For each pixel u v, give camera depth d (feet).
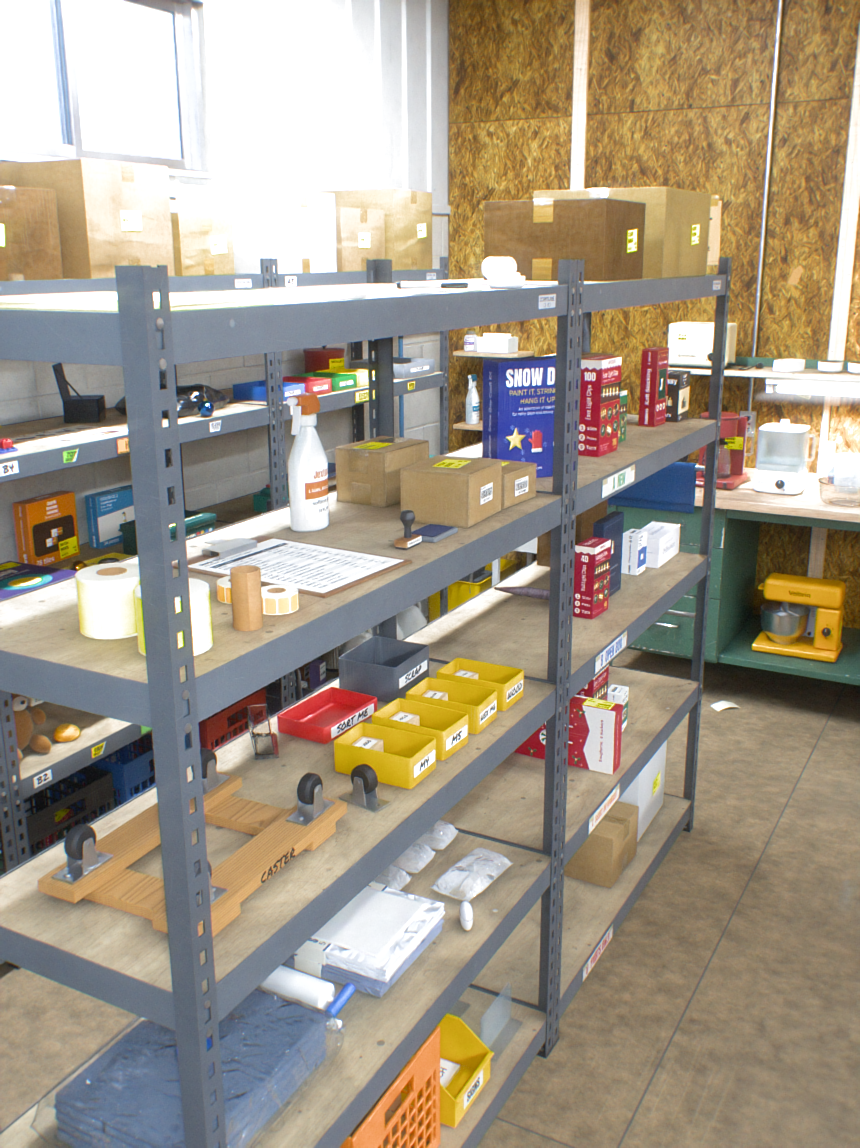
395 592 5.584
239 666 4.514
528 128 17.079
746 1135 7.904
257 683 4.639
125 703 4.311
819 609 15.002
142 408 3.885
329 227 12.566
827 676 14.621
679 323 15.734
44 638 4.750
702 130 15.886
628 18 15.988
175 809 4.311
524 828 8.707
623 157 16.506
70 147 11.253
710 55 15.590
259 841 5.581
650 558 10.845
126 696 4.299
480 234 17.880
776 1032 8.948
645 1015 9.152
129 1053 5.840
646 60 16.013
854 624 16.585
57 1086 6.024
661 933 10.255
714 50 15.549
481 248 17.931
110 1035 8.935
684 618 15.237
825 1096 8.267
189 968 4.504
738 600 15.971
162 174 10.210
